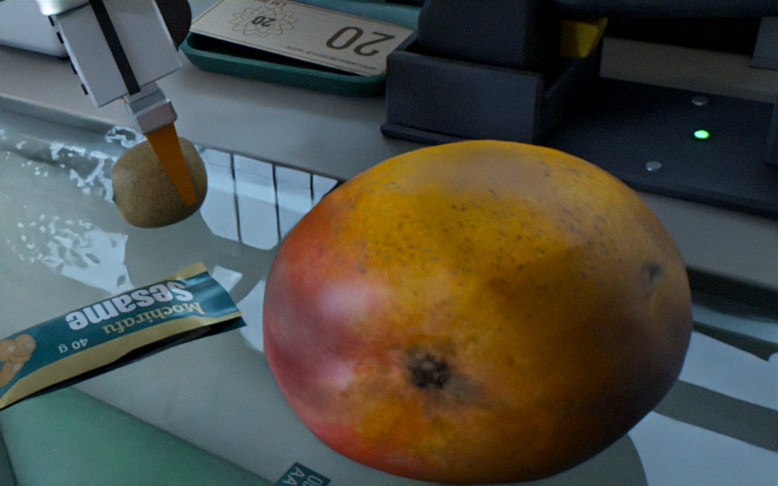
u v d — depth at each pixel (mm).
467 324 314
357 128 589
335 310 336
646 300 319
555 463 327
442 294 316
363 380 333
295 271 353
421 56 541
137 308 471
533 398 313
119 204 536
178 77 683
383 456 342
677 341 328
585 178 335
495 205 322
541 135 524
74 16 476
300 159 575
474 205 324
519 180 328
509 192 325
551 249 312
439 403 324
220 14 709
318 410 347
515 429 319
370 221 337
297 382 354
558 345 309
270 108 627
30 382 452
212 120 629
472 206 324
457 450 327
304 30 677
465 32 524
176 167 504
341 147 577
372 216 337
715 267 444
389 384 329
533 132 516
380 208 338
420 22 539
